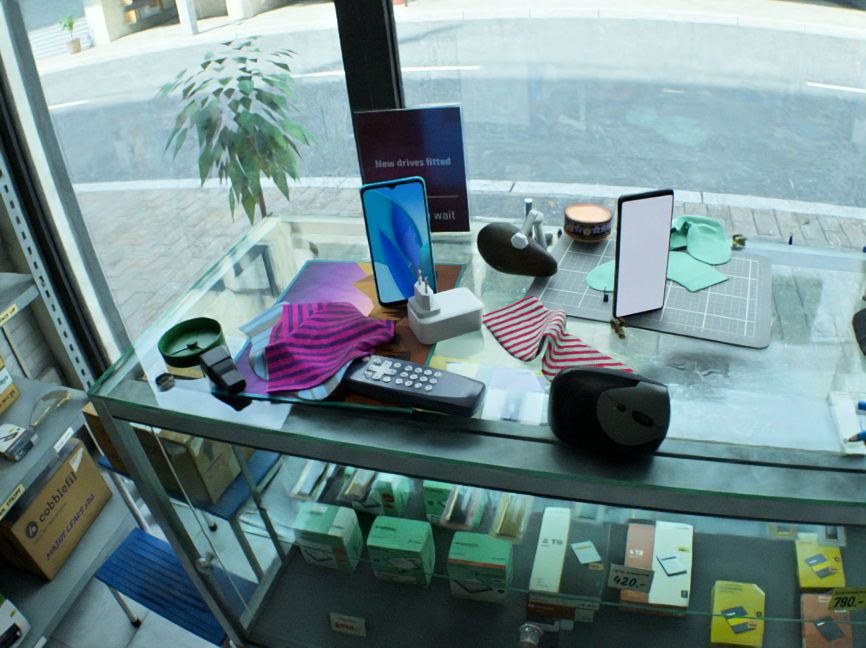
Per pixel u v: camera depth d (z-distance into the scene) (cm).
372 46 106.8
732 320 72.5
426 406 65.0
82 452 159.0
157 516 86.8
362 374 68.1
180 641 144.2
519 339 73.8
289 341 73.1
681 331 71.9
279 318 82.2
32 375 179.1
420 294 72.7
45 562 144.0
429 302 72.6
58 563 148.6
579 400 57.9
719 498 53.8
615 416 56.7
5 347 168.1
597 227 87.3
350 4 103.3
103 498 167.0
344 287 87.3
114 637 144.8
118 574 135.1
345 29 106.2
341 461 65.6
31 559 140.5
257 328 80.8
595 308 77.3
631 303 74.2
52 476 147.9
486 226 84.6
